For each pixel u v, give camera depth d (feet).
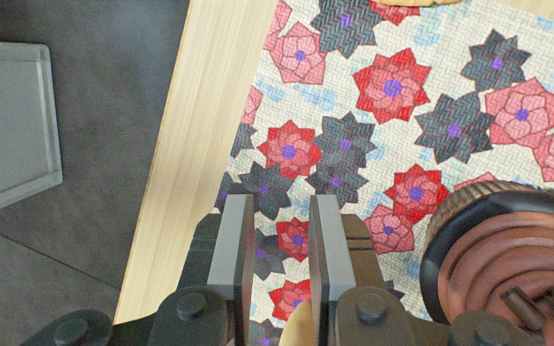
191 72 0.630
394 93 0.569
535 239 0.428
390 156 0.594
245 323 0.292
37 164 3.804
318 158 0.618
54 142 3.977
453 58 0.541
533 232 0.433
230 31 0.600
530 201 0.452
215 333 0.224
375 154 0.598
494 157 0.563
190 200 0.691
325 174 0.622
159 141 0.685
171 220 0.710
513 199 0.457
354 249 0.316
